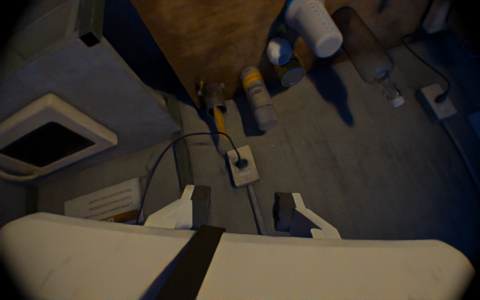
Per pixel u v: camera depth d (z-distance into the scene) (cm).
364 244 9.0
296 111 76.8
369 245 8.9
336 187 66.2
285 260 8.0
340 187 66.0
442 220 57.6
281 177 69.9
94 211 75.3
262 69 73.1
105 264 7.1
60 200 80.7
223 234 9.0
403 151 66.2
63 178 83.9
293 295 6.8
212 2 48.6
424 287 7.0
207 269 6.9
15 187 79.5
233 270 7.5
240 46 62.3
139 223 72.5
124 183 77.0
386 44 76.5
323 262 8.0
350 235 61.1
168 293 5.7
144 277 6.9
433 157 63.9
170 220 10.5
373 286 7.1
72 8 59.7
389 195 62.7
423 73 73.8
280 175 70.2
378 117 71.2
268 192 69.0
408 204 60.9
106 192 77.0
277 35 62.0
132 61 92.9
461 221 56.3
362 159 67.6
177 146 75.7
